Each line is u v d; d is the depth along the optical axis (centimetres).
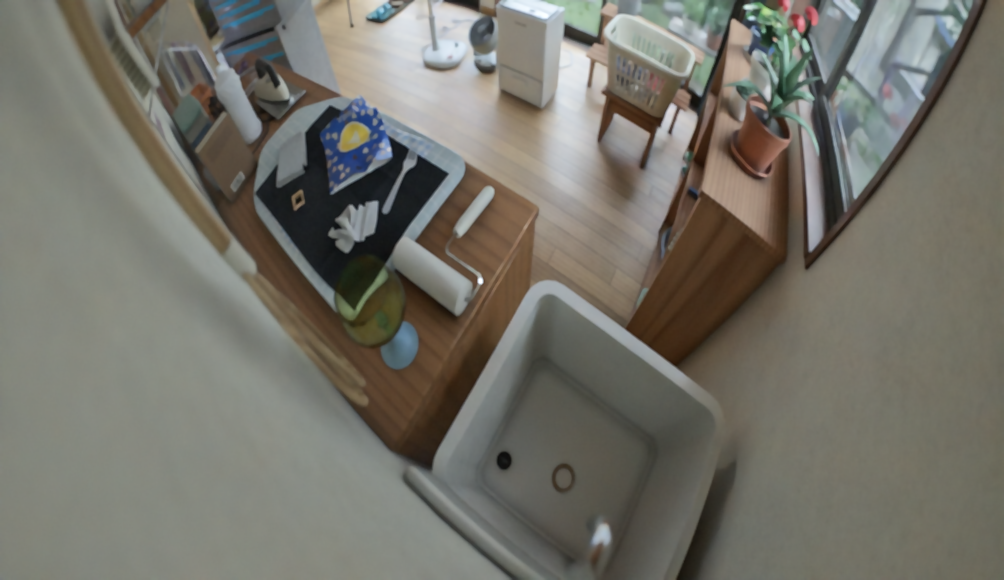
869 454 20.4
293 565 10.1
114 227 10.7
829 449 28.3
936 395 12.3
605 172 175.4
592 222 162.3
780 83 53.1
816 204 54.8
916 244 19.5
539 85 182.2
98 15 20.0
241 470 11.9
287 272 66.3
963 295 10.2
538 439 78.2
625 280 149.8
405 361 58.3
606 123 180.9
